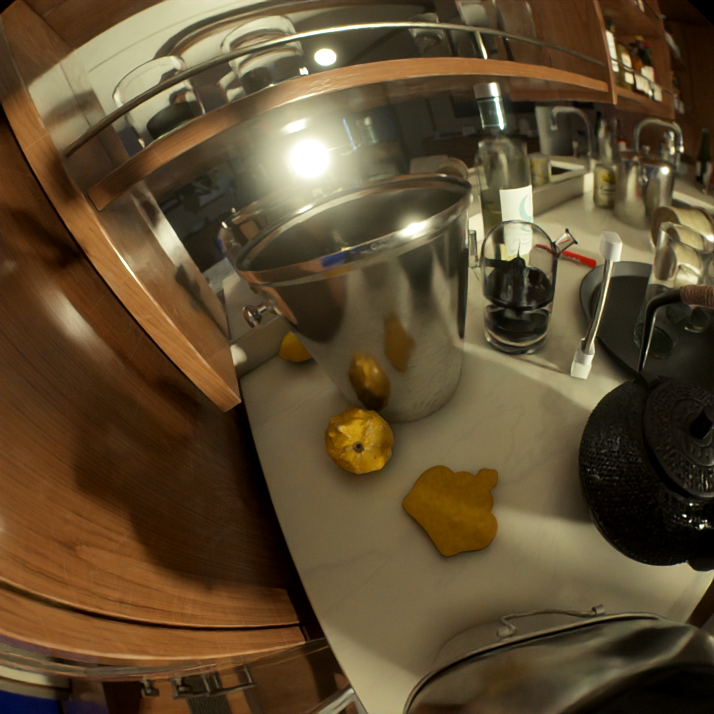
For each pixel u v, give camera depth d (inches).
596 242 15.80
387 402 10.47
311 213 11.14
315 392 15.03
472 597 6.62
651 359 8.68
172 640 3.42
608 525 4.86
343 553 9.02
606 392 9.10
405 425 11.88
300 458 12.50
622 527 4.44
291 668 28.40
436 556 7.96
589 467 5.99
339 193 10.94
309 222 11.25
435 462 10.31
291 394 15.55
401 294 6.60
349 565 8.64
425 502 9.02
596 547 5.91
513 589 6.30
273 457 13.01
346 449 9.37
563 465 8.22
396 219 11.19
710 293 2.69
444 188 8.46
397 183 10.07
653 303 4.65
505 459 9.32
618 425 5.53
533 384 10.86
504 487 8.67
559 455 8.52
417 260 6.04
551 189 20.30
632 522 4.19
